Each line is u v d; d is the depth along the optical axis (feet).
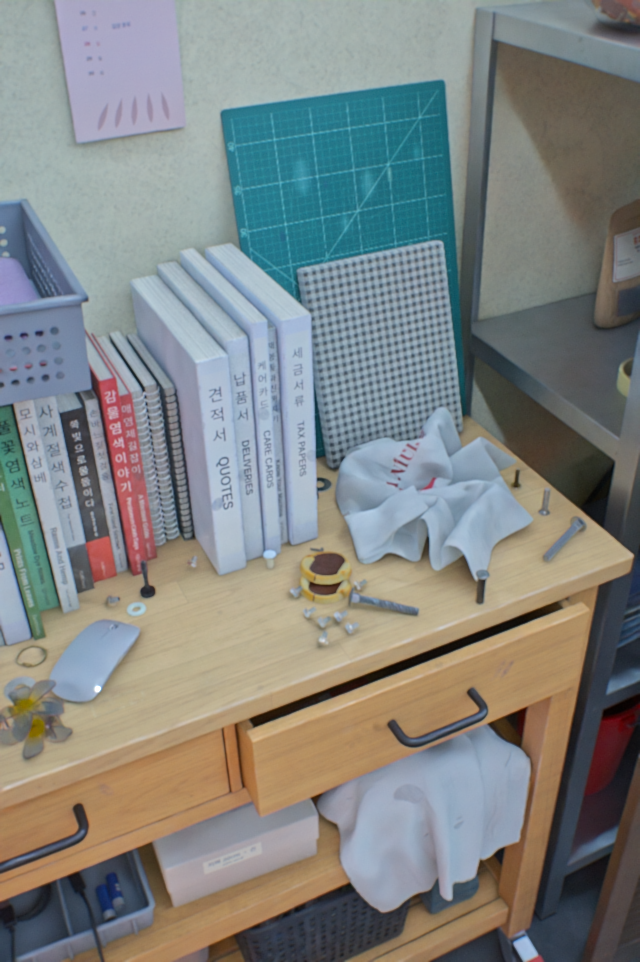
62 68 3.243
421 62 3.815
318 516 3.873
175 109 3.455
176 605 3.458
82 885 3.928
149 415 3.435
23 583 3.176
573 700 4.073
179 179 3.631
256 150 3.657
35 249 3.186
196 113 3.528
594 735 4.620
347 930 4.555
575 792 4.846
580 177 4.470
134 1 3.203
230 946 4.836
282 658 3.231
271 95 3.617
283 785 3.265
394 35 3.706
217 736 3.209
